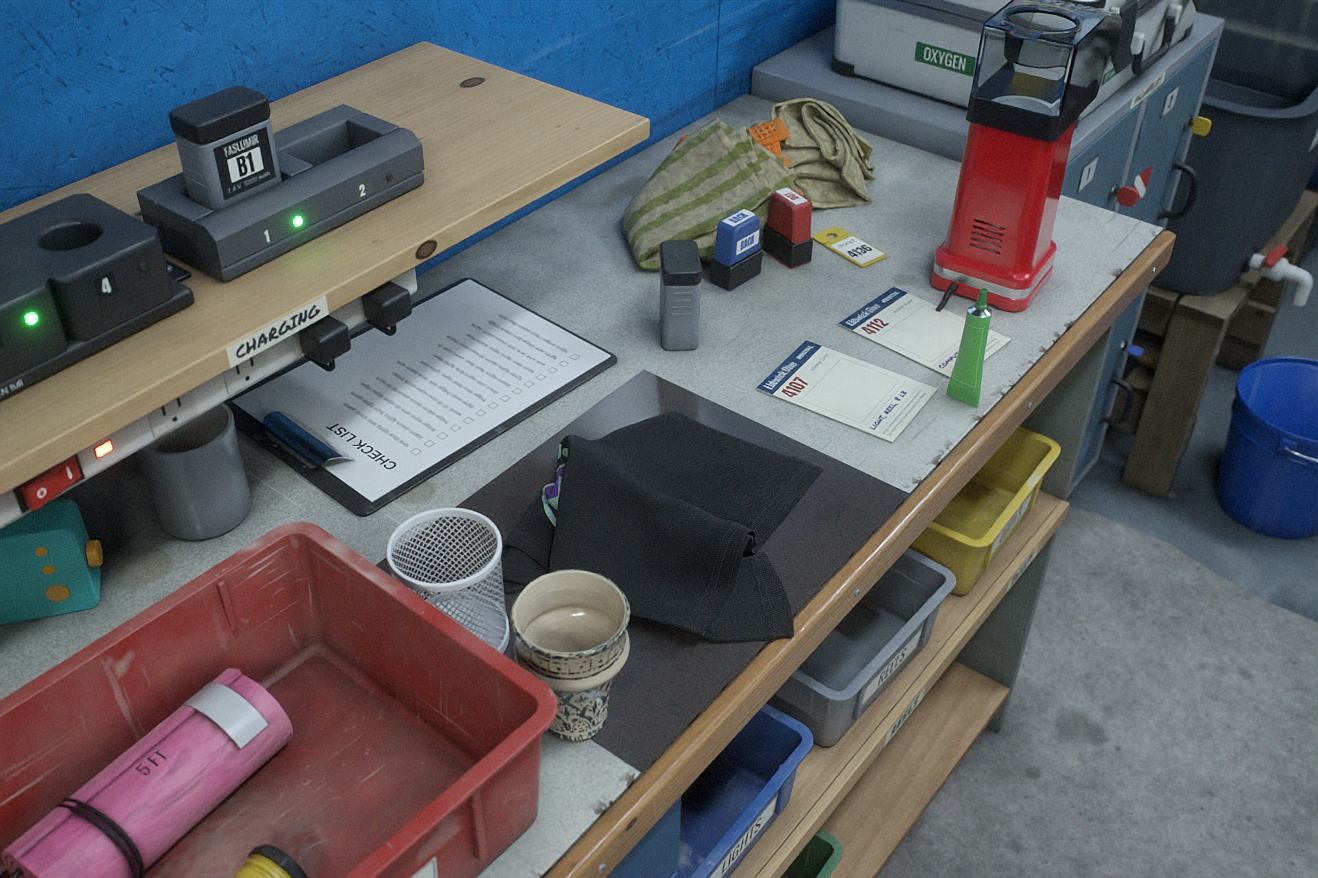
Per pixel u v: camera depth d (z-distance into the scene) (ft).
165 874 2.686
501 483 3.697
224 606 2.902
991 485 5.814
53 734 2.668
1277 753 6.714
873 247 4.761
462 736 2.901
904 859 6.194
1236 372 9.393
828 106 5.280
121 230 2.783
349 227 3.200
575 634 2.992
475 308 4.393
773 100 5.814
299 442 3.746
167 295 2.839
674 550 3.385
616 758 2.951
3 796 2.627
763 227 4.695
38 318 2.607
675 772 2.937
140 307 2.795
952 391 4.047
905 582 5.055
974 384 3.960
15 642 3.201
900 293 4.517
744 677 3.144
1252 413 7.638
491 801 2.581
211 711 2.785
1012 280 4.373
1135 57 5.455
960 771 6.601
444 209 3.278
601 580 2.900
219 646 2.940
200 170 2.936
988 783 6.545
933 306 4.454
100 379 2.688
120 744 2.819
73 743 2.717
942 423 3.950
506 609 3.309
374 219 3.233
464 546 3.490
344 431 3.856
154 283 2.799
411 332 4.274
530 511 3.545
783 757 4.420
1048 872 6.147
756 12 5.675
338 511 3.598
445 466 3.743
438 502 3.633
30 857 2.515
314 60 3.851
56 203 2.874
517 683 2.635
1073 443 5.591
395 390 4.020
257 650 3.040
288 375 4.075
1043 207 4.262
